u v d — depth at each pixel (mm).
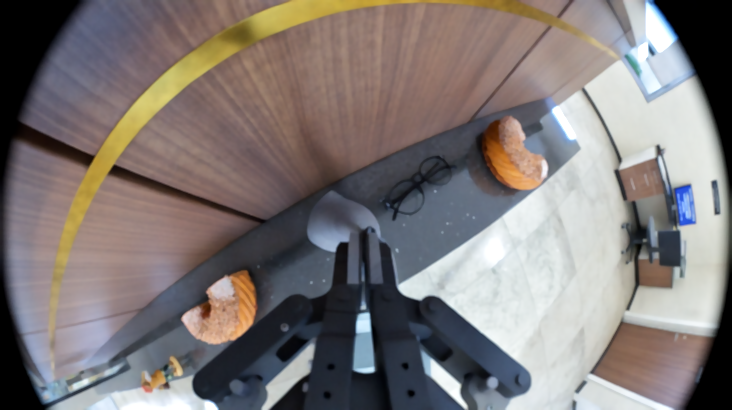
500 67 171
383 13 75
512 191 331
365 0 62
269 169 184
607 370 831
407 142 309
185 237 189
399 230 315
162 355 266
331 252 307
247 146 135
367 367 697
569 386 988
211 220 199
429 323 72
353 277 88
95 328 143
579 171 1179
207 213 181
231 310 225
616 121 1063
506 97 281
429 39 107
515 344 1018
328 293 80
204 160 116
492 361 56
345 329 68
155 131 66
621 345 872
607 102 1058
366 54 106
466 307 1030
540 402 971
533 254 1078
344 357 55
